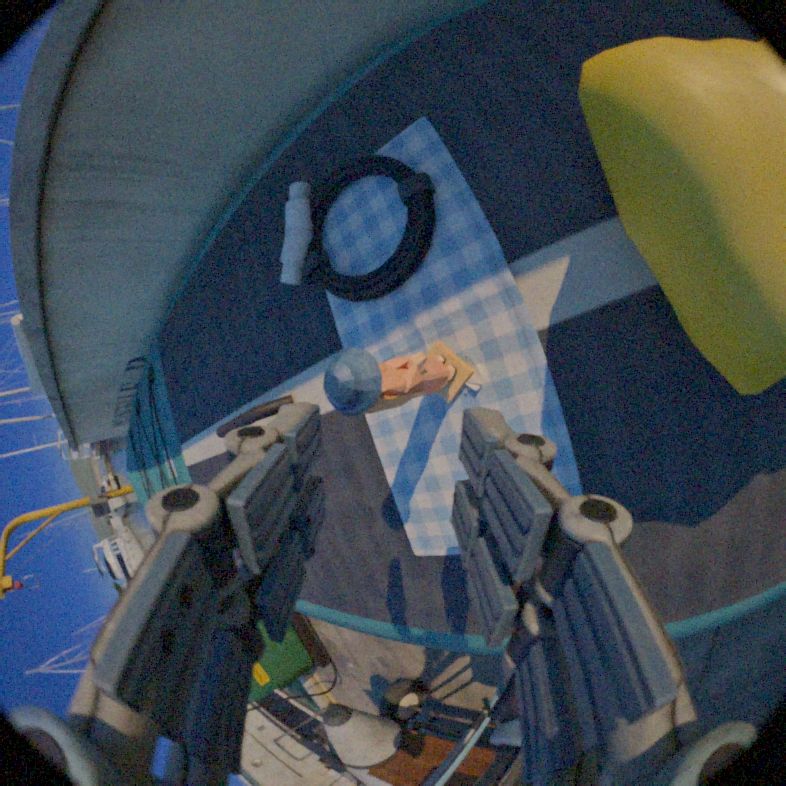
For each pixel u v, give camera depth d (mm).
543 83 166
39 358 568
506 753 198
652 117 58
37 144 140
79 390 1003
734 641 492
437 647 359
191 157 384
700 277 78
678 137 54
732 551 131
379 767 778
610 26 104
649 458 179
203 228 580
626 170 92
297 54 273
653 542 177
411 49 219
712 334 87
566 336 206
